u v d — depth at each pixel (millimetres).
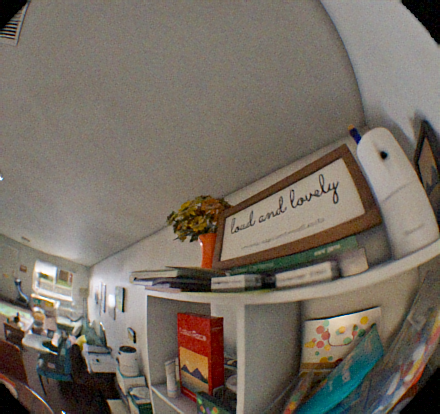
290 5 161
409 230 113
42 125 374
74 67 250
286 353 296
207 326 364
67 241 1970
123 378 752
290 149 598
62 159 561
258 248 418
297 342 350
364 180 242
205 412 196
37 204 919
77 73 270
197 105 445
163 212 1064
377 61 139
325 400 102
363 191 238
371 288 282
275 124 501
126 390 693
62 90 296
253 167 700
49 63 195
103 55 254
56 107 338
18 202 865
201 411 204
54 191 780
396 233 136
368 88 255
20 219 1258
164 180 769
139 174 719
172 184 799
